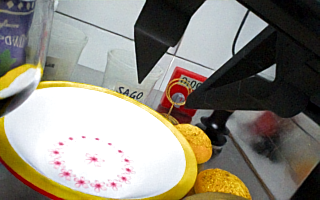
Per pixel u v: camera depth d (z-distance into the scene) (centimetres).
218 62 62.4
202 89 18.0
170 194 24.4
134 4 54.6
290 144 39.9
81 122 35.9
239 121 53.6
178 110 54.5
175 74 51.7
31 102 30.6
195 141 39.3
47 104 32.7
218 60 62.2
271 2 9.8
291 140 40.0
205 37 59.5
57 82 35.1
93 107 37.2
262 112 47.9
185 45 59.6
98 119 37.1
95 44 56.9
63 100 34.8
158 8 10.7
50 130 32.2
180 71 51.4
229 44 61.0
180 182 26.8
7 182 24.6
